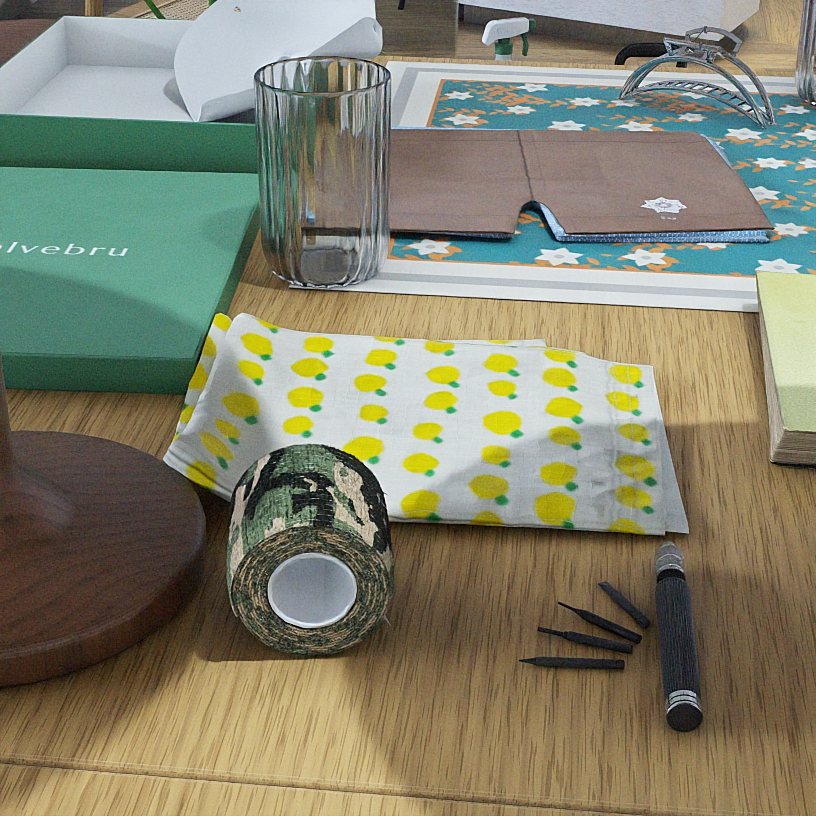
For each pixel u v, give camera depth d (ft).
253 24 3.552
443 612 1.790
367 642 1.738
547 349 2.333
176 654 1.715
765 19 16.696
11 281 2.472
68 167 3.051
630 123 3.396
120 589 1.723
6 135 3.035
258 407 2.159
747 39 15.953
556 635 1.753
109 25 3.695
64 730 1.600
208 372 2.237
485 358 2.308
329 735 1.598
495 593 1.825
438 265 2.684
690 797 1.521
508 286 2.607
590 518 1.931
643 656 1.721
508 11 16.133
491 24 9.618
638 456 2.081
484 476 2.005
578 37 15.858
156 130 2.998
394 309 2.529
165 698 1.648
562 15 15.672
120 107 3.451
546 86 3.637
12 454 1.792
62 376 2.254
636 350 2.403
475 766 1.558
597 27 15.714
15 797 1.511
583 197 2.921
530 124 3.382
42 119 3.012
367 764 1.559
